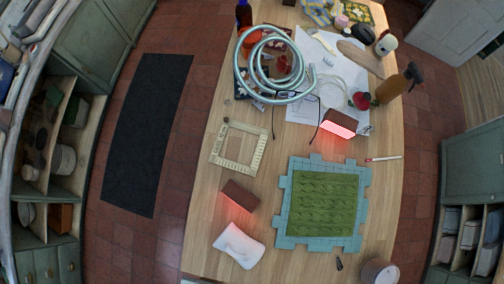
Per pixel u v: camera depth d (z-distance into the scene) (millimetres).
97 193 1392
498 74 1764
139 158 1463
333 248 552
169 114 1545
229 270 539
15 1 512
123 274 1228
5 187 516
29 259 594
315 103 664
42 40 739
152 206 1376
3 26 504
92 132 1399
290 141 634
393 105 665
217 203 591
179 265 1274
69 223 1165
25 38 684
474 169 927
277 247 547
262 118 653
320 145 631
